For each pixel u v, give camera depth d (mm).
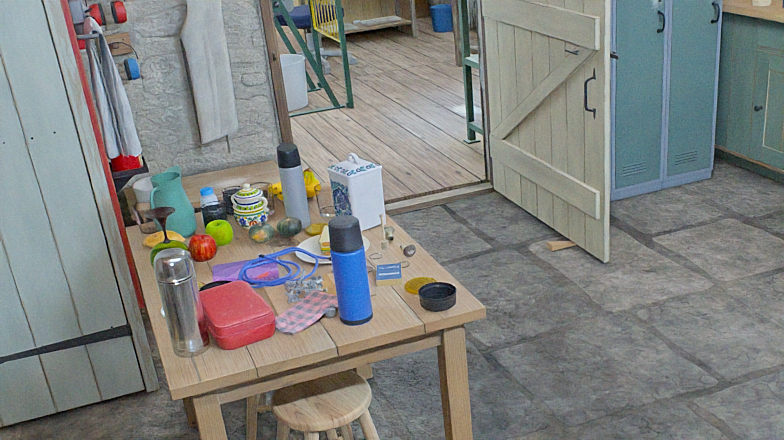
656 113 4308
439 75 7116
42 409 3050
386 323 2028
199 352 1964
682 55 4235
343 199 2497
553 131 3916
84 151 2778
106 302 2989
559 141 3887
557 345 3232
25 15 2576
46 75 2657
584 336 3273
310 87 6976
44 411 3056
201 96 3836
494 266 3868
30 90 2657
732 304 3398
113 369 3089
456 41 7241
